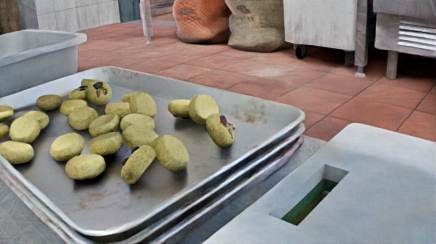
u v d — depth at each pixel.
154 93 0.622
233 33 1.916
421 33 1.209
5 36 0.906
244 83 1.410
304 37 1.556
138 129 0.429
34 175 0.399
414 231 0.239
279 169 0.445
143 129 0.434
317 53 1.792
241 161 0.367
